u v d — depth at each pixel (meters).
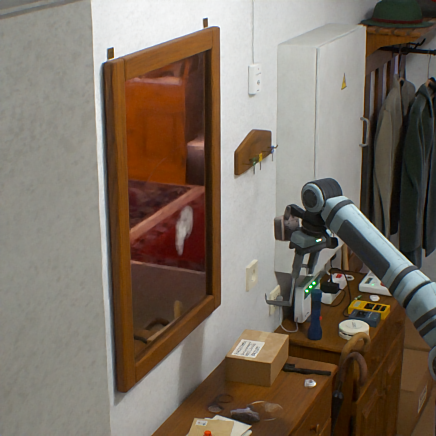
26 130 0.929
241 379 2.974
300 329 3.554
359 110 3.692
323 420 3.055
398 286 2.401
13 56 0.893
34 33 0.917
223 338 3.147
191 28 2.626
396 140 4.204
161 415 2.795
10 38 0.884
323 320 3.622
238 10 2.897
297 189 3.366
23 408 0.991
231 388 2.948
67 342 1.054
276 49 3.226
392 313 3.775
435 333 2.341
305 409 2.836
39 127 0.949
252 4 2.988
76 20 0.980
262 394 2.912
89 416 1.120
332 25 3.628
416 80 4.916
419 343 4.752
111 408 2.509
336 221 2.516
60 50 0.962
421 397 4.482
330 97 3.339
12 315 0.951
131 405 2.611
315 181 2.552
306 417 2.880
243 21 2.942
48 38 0.940
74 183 1.023
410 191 4.107
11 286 0.943
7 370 0.956
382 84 4.467
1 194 0.907
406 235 4.181
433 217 4.471
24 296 0.966
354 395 3.453
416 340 4.783
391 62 4.570
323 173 3.380
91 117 1.035
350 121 3.600
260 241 3.333
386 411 3.909
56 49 0.955
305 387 2.947
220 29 2.798
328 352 3.438
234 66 2.927
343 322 3.522
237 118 3.003
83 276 1.066
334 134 3.437
